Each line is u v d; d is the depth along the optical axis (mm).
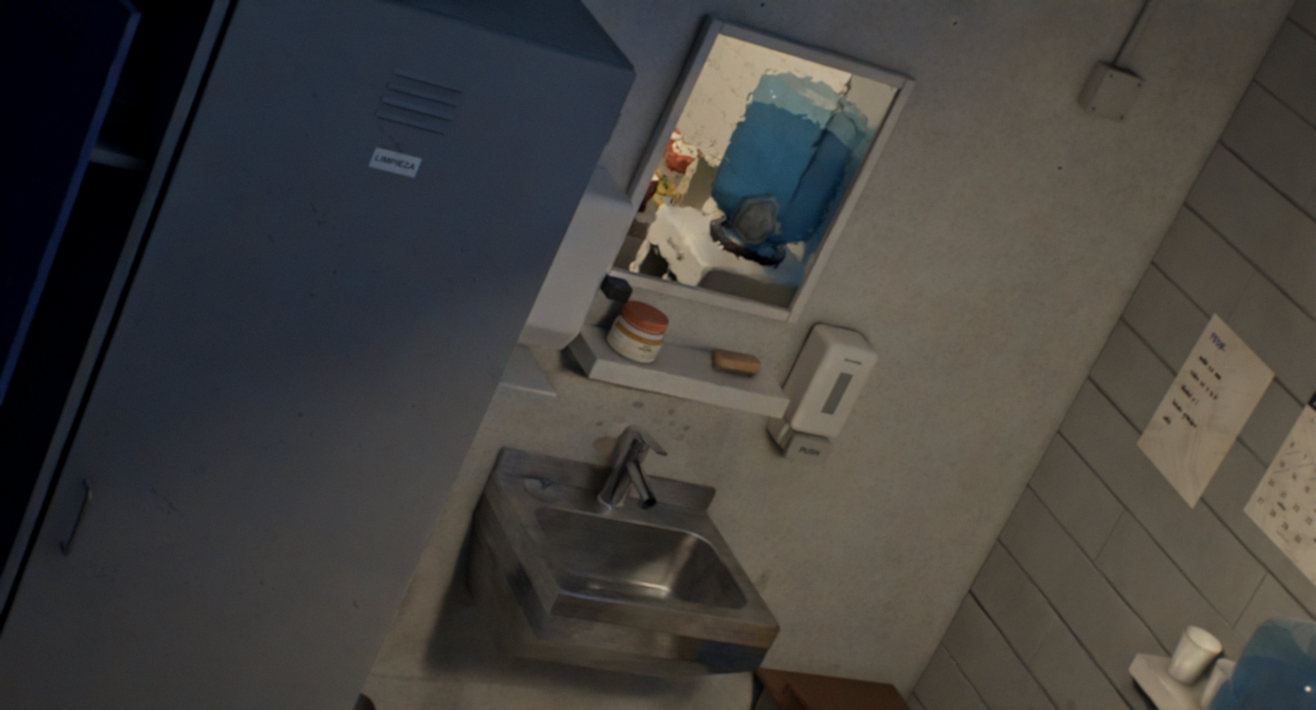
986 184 4412
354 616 3773
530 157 3455
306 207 3370
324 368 3517
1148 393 4585
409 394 3593
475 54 3339
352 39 3262
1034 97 4348
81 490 3480
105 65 2912
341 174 3363
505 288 3555
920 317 4520
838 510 4699
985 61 4269
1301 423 4224
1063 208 4504
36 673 3618
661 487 4493
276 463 3574
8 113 3055
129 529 3544
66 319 3470
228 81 3231
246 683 3766
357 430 3594
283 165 3324
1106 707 4520
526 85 3392
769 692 4741
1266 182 4421
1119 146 4475
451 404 3629
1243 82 4499
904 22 4167
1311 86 4367
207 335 3421
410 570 3764
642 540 4425
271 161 3314
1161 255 4627
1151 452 4540
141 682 3695
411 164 3393
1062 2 4261
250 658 3744
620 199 4001
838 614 4844
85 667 3644
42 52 3004
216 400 3481
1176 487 4464
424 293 3511
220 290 3391
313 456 3590
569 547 4368
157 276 3345
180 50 3250
